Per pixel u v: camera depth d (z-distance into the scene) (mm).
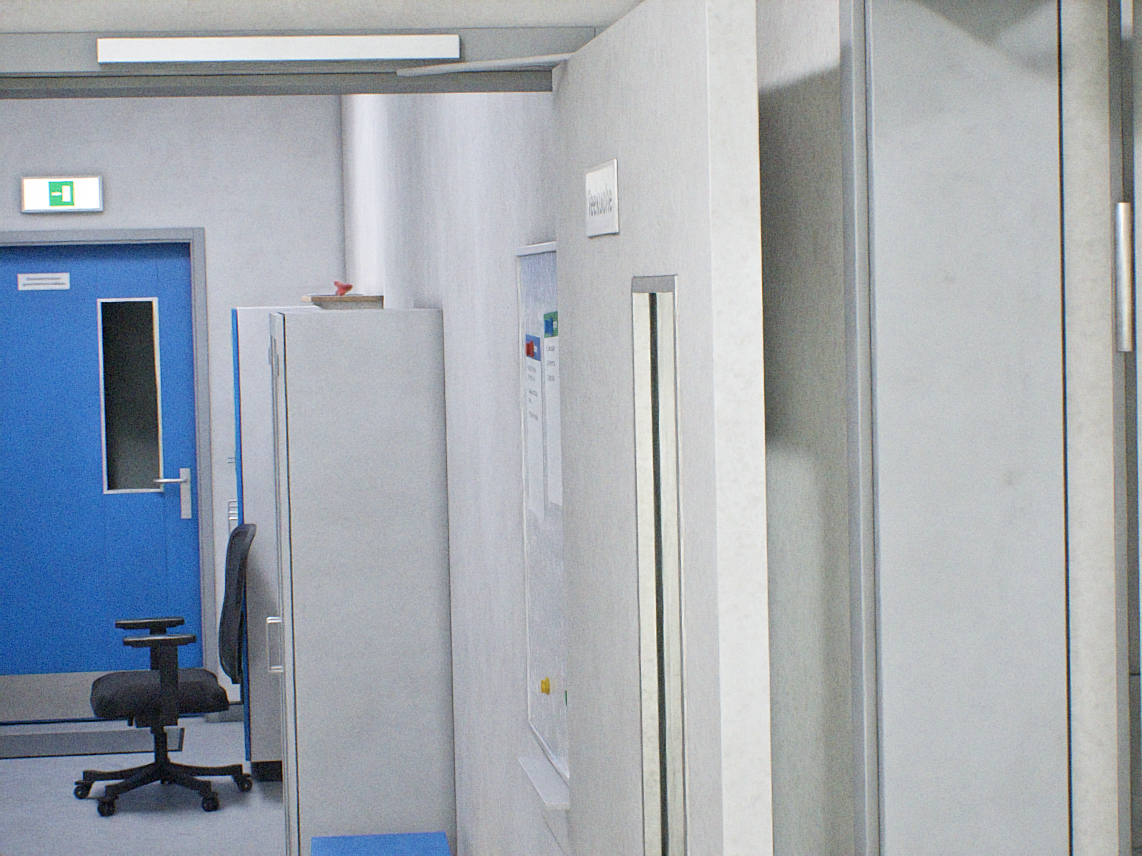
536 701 4485
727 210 2068
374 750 6425
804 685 2430
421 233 7016
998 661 2149
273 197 11483
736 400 2076
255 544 10051
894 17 2112
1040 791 2158
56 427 11568
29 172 11344
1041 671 2154
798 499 2432
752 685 2089
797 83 2383
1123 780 2182
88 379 11576
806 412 2387
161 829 9244
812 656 2393
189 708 9551
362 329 6373
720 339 2072
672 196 2244
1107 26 2149
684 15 2157
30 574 11584
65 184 11316
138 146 11398
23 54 3005
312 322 6356
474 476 5689
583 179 2824
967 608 2143
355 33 3052
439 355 6399
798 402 2419
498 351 5102
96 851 8900
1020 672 2151
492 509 5314
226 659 9967
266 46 3016
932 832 2148
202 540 11514
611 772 2742
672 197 2244
